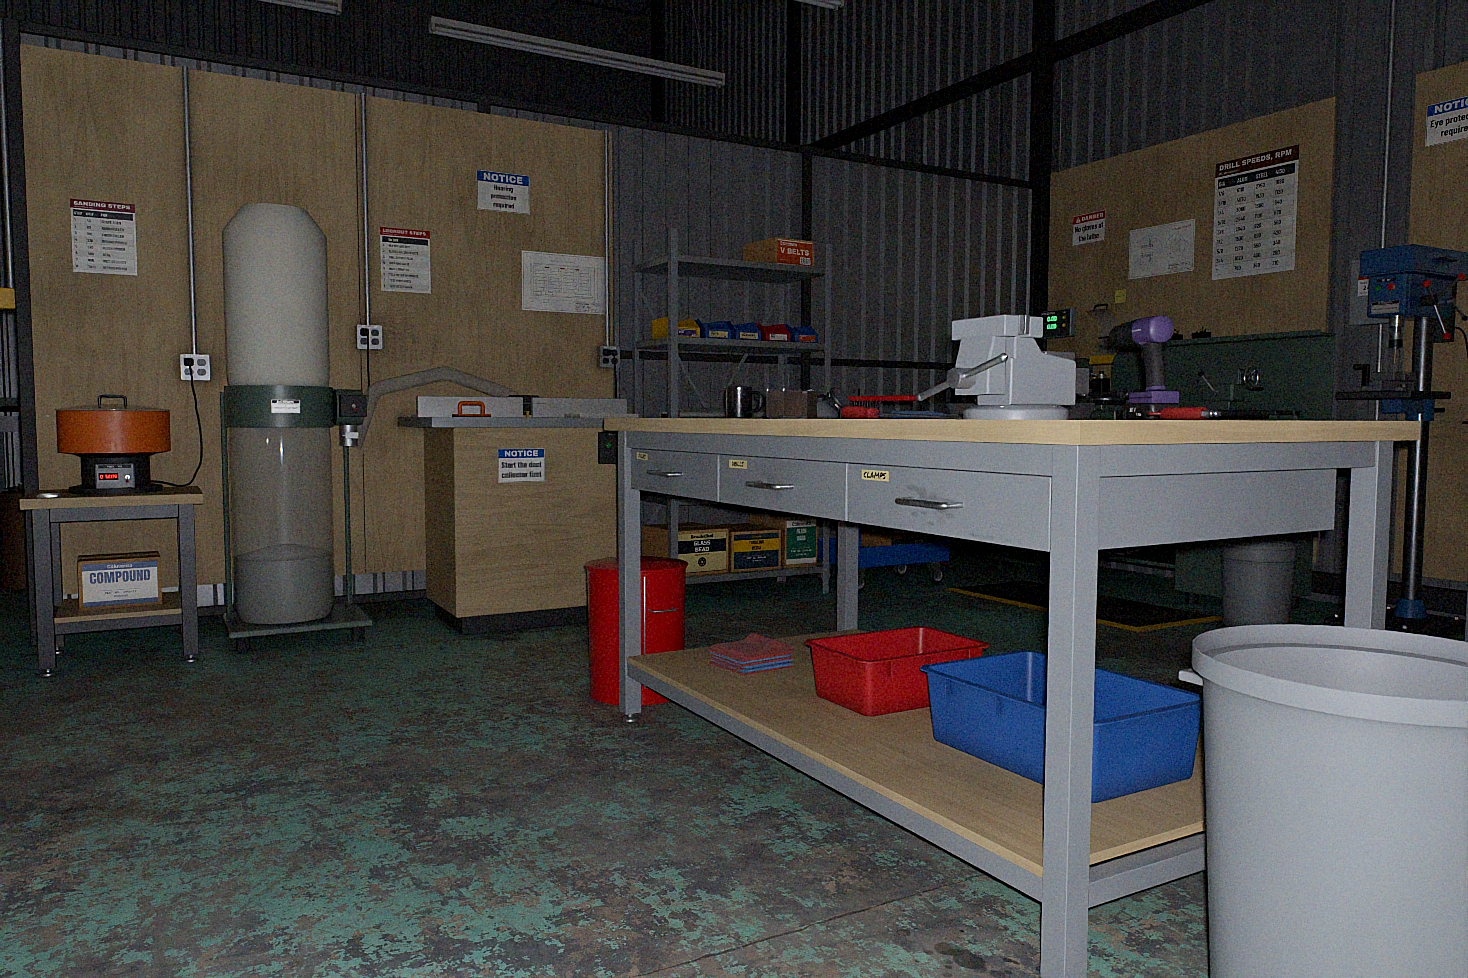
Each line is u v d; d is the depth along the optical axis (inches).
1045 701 92.87
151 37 362.52
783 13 364.13
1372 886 45.83
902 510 75.00
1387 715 44.35
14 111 154.05
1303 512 74.95
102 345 160.22
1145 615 184.86
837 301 232.52
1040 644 162.58
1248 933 50.34
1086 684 61.50
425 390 184.93
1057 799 62.13
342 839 86.67
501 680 139.21
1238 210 211.12
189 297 165.69
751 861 82.64
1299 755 47.22
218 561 170.07
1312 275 198.14
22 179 155.03
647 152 207.53
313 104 173.00
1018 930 71.64
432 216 183.70
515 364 192.79
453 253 185.91
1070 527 60.59
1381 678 57.75
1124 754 74.81
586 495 176.01
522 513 170.62
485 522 167.63
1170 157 224.75
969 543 256.48
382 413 181.50
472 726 118.46
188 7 366.77
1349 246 195.22
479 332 189.09
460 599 166.37
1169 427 62.02
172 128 163.11
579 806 94.20
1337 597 199.26
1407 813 44.98
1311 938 47.58
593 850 84.64
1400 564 185.73
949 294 248.11
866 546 222.25
